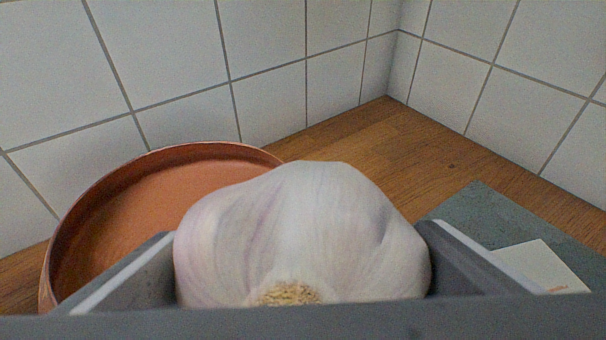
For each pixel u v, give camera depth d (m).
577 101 0.344
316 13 0.385
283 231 0.077
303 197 0.077
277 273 0.075
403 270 0.072
